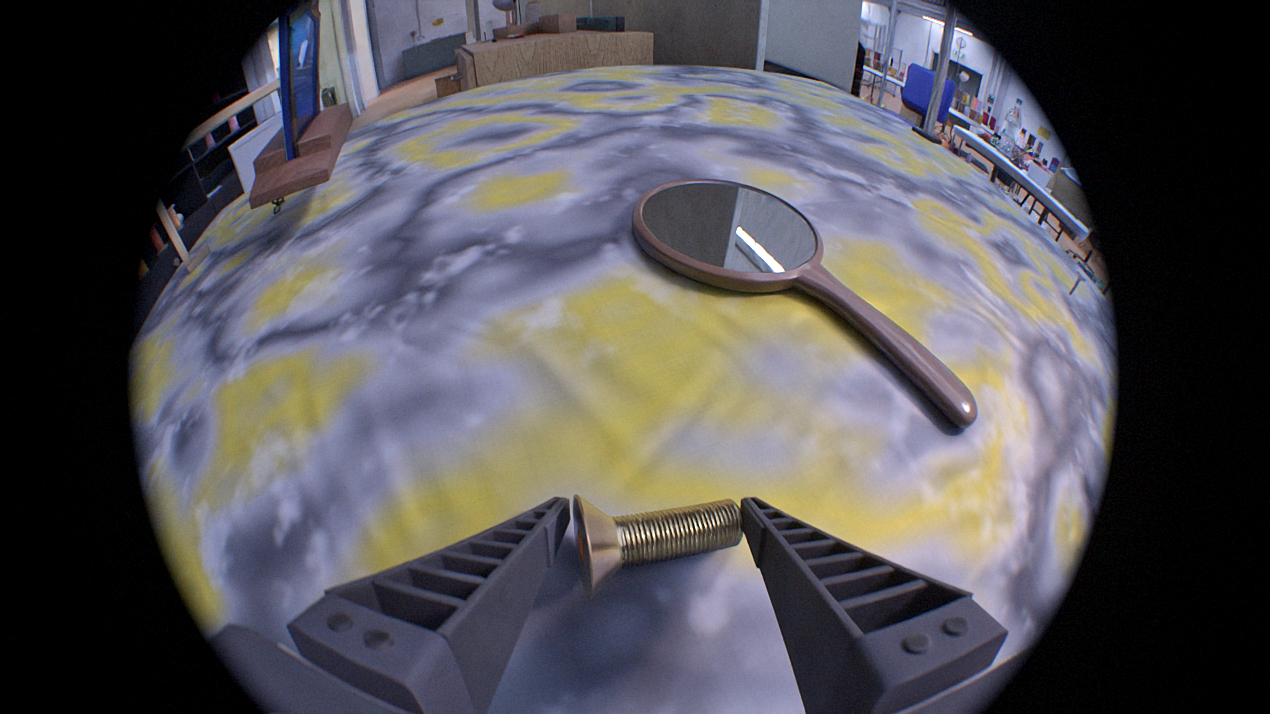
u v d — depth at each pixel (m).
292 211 0.314
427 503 0.130
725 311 0.188
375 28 4.905
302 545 0.112
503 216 0.245
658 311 0.188
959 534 0.113
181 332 0.202
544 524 0.097
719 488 0.135
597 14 1.373
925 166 0.398
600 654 0.101
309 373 0.167
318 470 0.134
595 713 0.088
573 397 0.159
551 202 0.254
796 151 0.338
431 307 0.193
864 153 0.372
